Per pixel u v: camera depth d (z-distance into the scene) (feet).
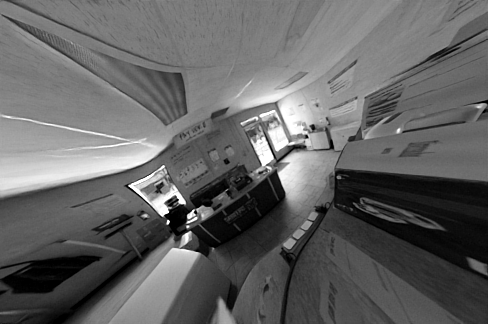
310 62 5.091
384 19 6.465
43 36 1.846
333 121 9.937
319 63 5.819
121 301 6.225
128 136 3.830
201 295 2.851
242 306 1.744
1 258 7.009
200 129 6.337
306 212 5.986
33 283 7.250
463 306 0.475
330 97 8.697
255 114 15.217
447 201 0.415
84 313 7.218
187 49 2.062
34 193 6.986
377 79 6.854
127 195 7.996
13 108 2.573
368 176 0.479
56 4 1.664
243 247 5.410
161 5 1.702
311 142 14.138
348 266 0.525
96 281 8.068
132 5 1.670
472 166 0.411
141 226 8.478
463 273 0.515
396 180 0.435
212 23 1.955
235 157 13.943
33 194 6.982
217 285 3.254
